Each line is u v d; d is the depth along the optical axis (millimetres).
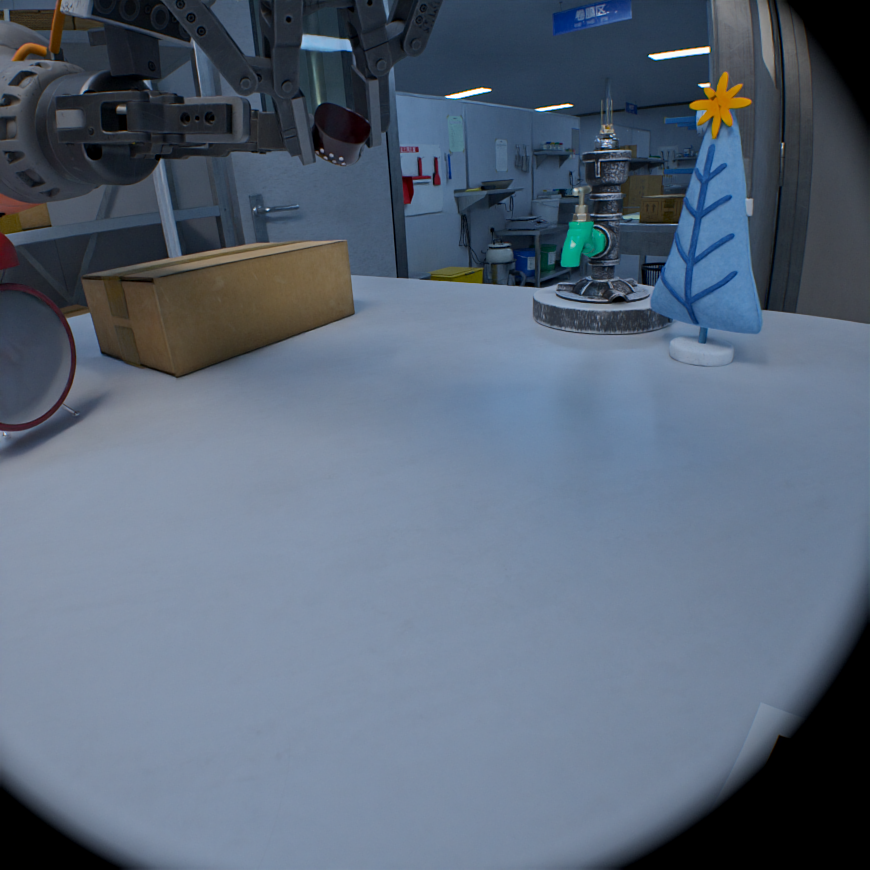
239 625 180
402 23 218
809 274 1023
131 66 270
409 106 3683
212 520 246
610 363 400
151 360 488
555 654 155
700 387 338
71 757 129
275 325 551
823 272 998
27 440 360
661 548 195
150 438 346
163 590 200
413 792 118
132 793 120
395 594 189
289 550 219
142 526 245
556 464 265
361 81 229
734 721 120
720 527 201
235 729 140
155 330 459
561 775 117
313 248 578
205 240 1795
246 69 200
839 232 948
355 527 231
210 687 155
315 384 418
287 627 178
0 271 1352
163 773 126
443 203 4177
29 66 287
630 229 2383
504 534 216
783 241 1040
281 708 146
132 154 280
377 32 206
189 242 1753
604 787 112
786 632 145
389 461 285
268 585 199
